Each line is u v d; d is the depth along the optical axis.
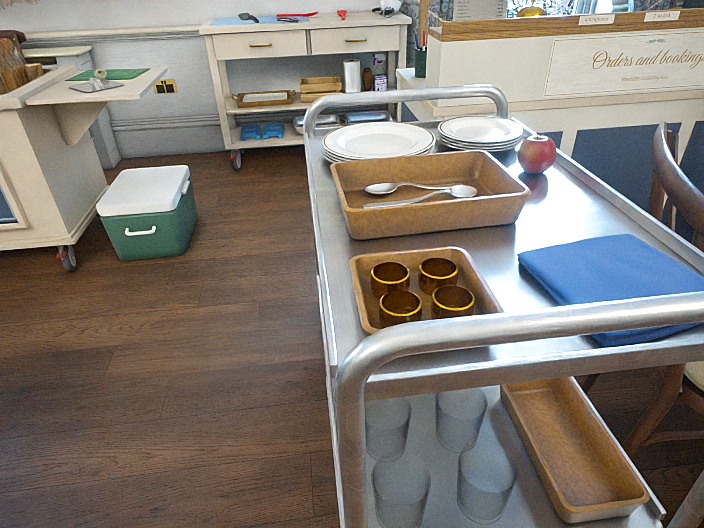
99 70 2.070
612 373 1.610
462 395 0.860
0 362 1.744
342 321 0.497
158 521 1.234
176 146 3.490
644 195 1.626
